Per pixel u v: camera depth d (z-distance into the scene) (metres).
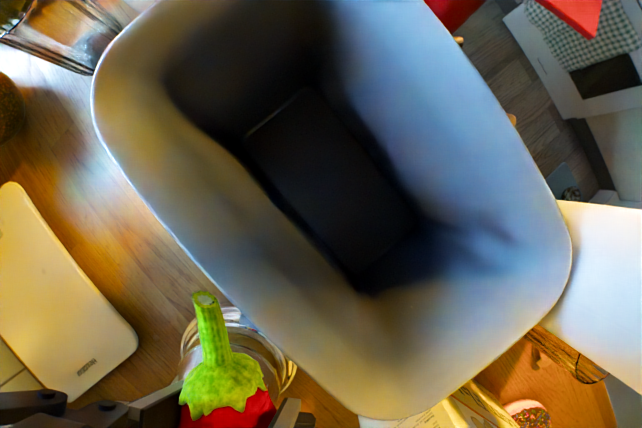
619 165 0.992
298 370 0.260
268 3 0.108
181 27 0.093
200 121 0.150
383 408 0.114
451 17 0.466
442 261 0.177
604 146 1.012
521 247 0.124
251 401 0.081
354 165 0.231
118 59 0.087
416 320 0.149
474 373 0.112
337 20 0.120
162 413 0.075
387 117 0.149
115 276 0.235
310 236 0.212
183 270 0.238
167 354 0.249
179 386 0.091
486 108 0.098
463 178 0.130
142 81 0.098
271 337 0.103
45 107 0.206
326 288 0.153
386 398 0.117
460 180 0.133
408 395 0.118
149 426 0.068
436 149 0.132
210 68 0.121
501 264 0.137
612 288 0.093
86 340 0.223
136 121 0.099
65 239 0.226
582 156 1.204
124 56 0.088
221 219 0.110
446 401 0.150
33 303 0.214
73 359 0.225
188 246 0.097
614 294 0.091
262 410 0.085
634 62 0.671
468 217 0.152
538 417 0.259
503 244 0.136
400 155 0.169
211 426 0.073
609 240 0.103
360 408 0.111
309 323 0.115
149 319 0.243
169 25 0.090
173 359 0.250
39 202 0.219
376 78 0.130
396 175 0.204
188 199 0.103
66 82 0.205
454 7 0.434
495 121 0.099
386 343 0.149
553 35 0.825
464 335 0.123
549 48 0.936
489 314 0.123
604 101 0.868
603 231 0.109
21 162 0.211
